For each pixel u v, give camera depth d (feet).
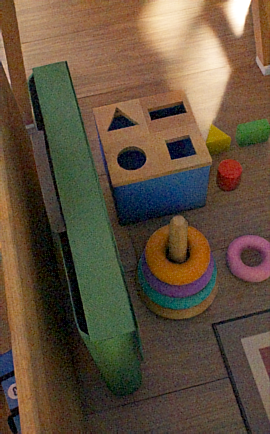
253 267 2.462
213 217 2.720
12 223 1.559
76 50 3.452
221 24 3.505
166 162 2.404
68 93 1.973
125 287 1.544
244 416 2.186
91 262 1.593
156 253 2.228
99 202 1.706
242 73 3.254
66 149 1.831
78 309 1.715
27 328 1.398
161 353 2.361
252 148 2.942
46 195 1.606
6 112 2.008
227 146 2.892
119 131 2.518
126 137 2.496
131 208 2.584
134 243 2.666
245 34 3.440
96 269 1.579
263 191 2.786
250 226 2.679
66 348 2.140
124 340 1.558
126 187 2.408
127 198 2.494
